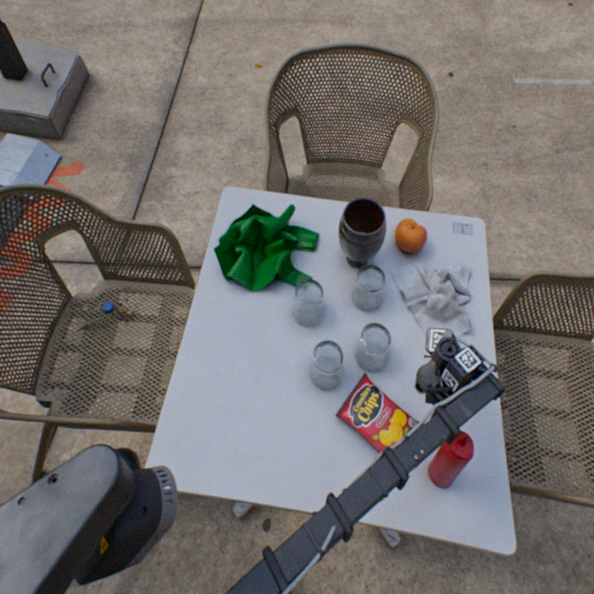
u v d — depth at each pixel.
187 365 1.234
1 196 1.431
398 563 1.716
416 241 1.359
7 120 2.613
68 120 2.737
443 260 1.408
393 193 1.927
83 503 0.437
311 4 3.322
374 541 1.744
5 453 1.878
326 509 0.740
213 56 3.046
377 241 1.269
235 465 1.118
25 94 2.629
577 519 1.806
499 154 2.681
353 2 3.339
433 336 1.028
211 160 2.630
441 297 1.272
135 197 2.490
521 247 2.381
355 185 1.948
